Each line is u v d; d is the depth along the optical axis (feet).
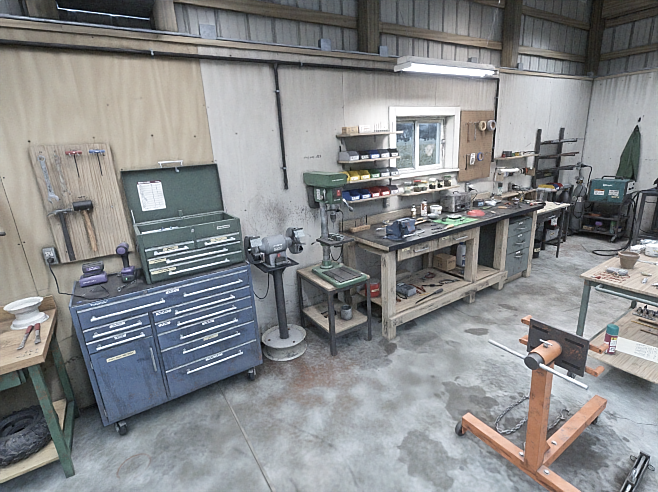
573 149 18.284
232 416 7.571
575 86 17.070
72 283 7.433
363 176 10.326
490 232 12.975
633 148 16.685
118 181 7.505
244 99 8.589
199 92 8.008
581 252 16.253
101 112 7.097
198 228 7.276
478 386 8.033
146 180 7.748
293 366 9.153
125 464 6.554
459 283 11.714
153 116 7.609
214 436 7.072
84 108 6.935
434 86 11.963
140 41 7.206
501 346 5.081
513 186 15.514
